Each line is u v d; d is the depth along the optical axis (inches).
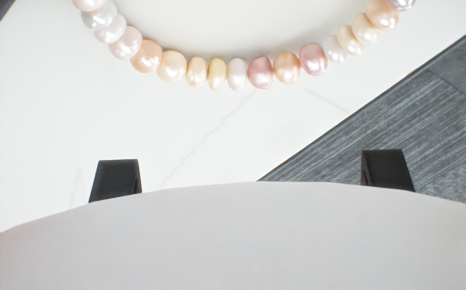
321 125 8.61
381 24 7.01
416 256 2.03
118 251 2.08
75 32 7.30
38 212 9.47
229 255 2.00
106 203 2.40
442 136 69.75
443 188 76.07
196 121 8.40
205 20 7.31
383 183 3.36
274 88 8.10
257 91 8.11
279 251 2.01
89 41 7.40
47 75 7.70
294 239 2.06
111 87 7.90
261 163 9.05
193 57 7.57
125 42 7.09
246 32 7.46
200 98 8.13
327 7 7.29
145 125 8.39
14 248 2.26
